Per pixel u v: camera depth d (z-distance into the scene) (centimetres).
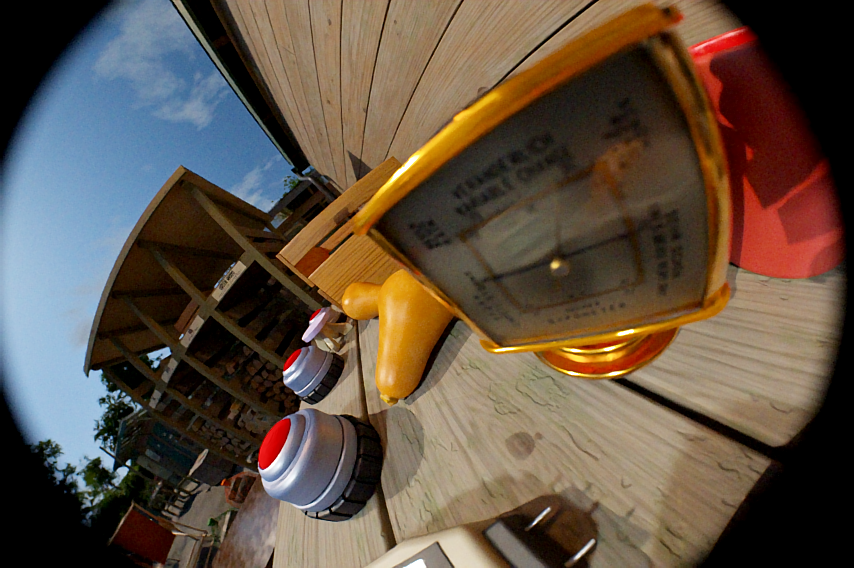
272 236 142.9
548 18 8.3
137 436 242.1
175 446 298.8
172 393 80.5
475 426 8.5
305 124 83.5
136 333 88.8
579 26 7.4
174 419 322.5
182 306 131.9
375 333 26.9
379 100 38.7
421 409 11.7
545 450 5.5
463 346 14.2
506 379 9.7
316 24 21.5
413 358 13.4
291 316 164.2
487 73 19.4
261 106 90.8
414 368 13.1
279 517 7.7
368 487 7.7
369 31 20.3
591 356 6.4
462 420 9.3
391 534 5.1
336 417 12.3
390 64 26.5
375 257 37.8
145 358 1146.1
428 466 7.8
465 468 6.8
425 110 33.9
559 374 7.8
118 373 769.6
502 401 8.8
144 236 65.3
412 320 14.2
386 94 35.5
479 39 14.9
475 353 12.9
